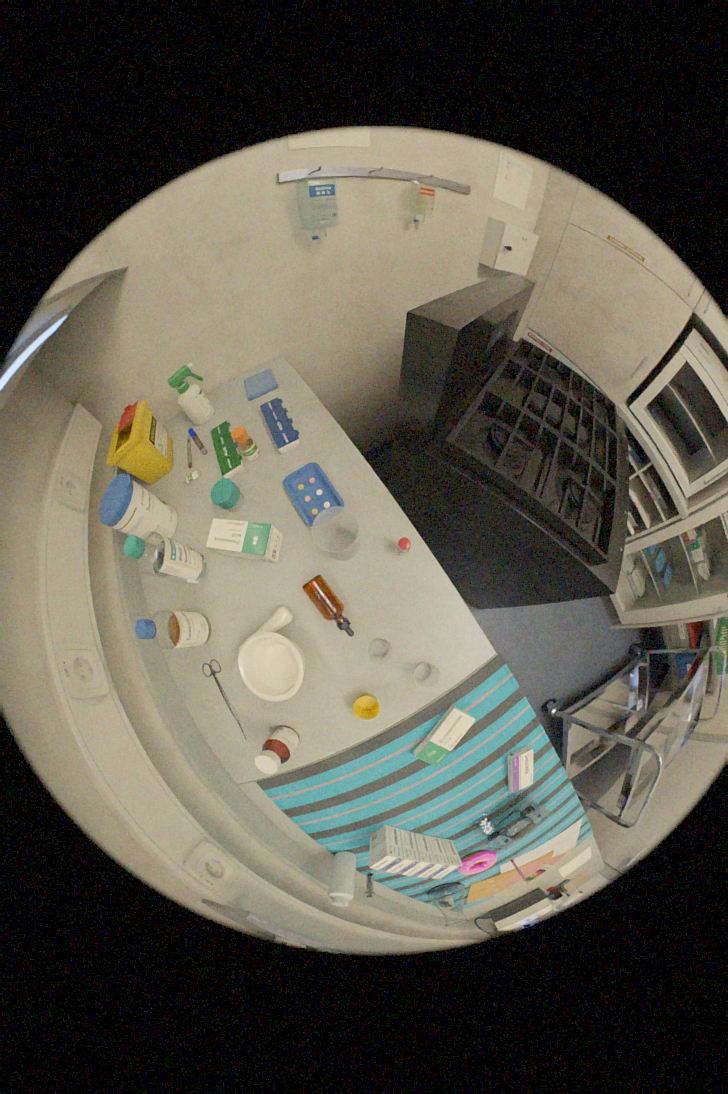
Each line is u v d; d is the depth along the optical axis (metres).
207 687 0.363
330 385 0.866
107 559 0.339
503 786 0.303
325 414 0.538
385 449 1.530
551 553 0.482
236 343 0.503
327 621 0.410
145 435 0.377
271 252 0.296
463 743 0.342
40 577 0.119
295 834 0.261
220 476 0.491
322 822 0.279
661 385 0.403
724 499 0.267
